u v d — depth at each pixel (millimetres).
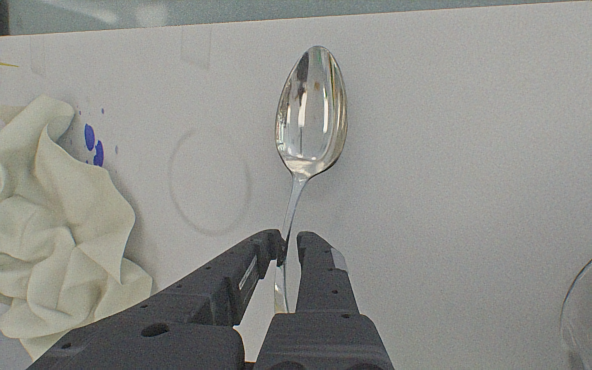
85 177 187
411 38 99
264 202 134
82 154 195
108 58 172
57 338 201
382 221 111
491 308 98
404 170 105
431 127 99
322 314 52
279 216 131
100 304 177
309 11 1042
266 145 130
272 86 125
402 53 101
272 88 125
